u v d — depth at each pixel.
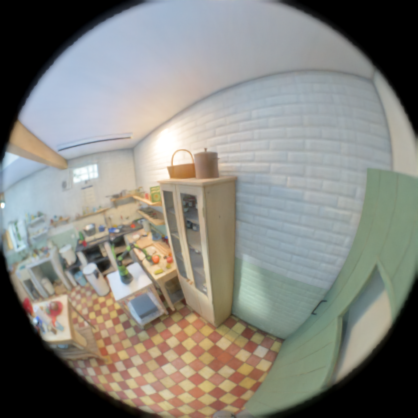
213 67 0.513
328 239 0.606
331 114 0.409
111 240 1.351
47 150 0.584
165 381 0.453
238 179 0.981
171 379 0.504
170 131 1.431
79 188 1.858
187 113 1.157
